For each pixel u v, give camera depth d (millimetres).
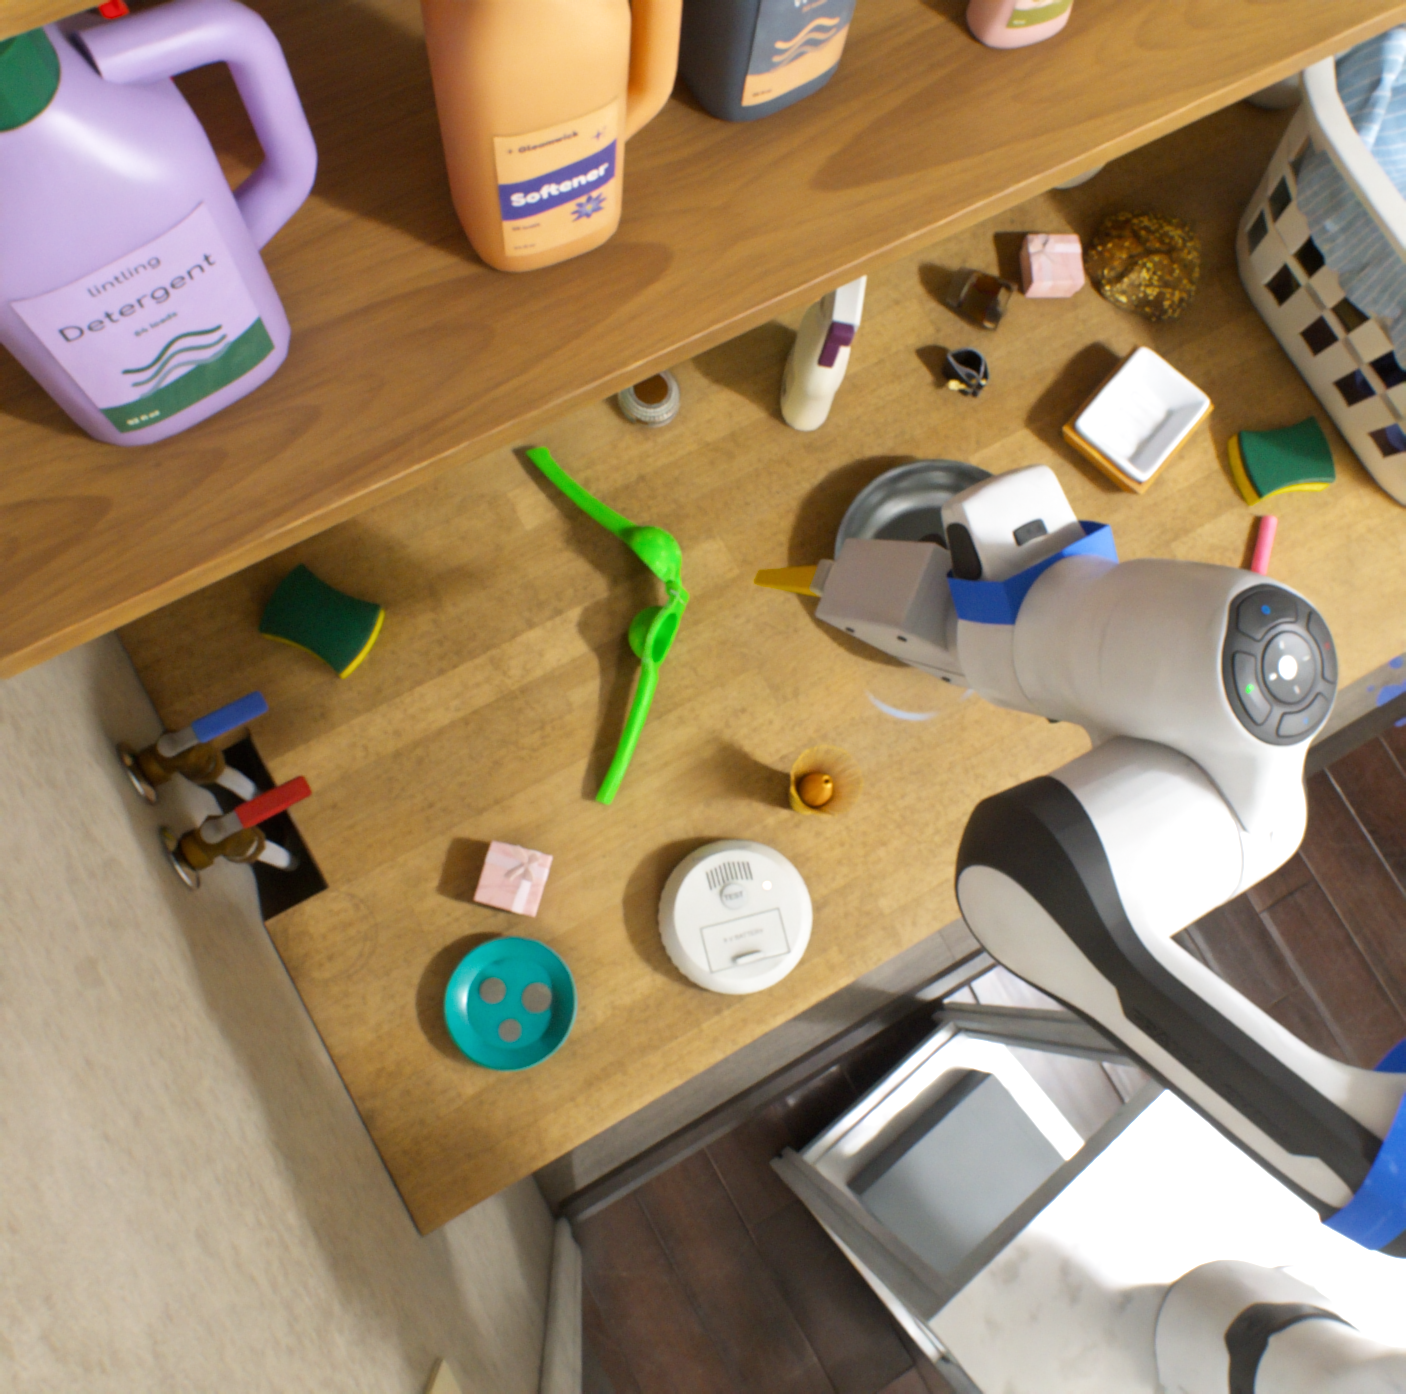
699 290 810
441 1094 1071
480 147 675
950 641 715
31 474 739
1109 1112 2122
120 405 693
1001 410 1259
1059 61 875
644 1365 1965
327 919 1090
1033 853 577
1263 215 1335
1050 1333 1113
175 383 702
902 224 836
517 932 1105
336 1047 1069
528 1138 1071
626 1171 2016
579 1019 1096
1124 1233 1138
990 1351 1105
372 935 1091
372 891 1099
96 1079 585
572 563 1179
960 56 867
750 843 1110
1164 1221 1144
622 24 631
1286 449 1254
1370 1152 507
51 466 741
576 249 792
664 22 676
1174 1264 1137
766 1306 2001
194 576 743
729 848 1102
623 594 1178
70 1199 502
